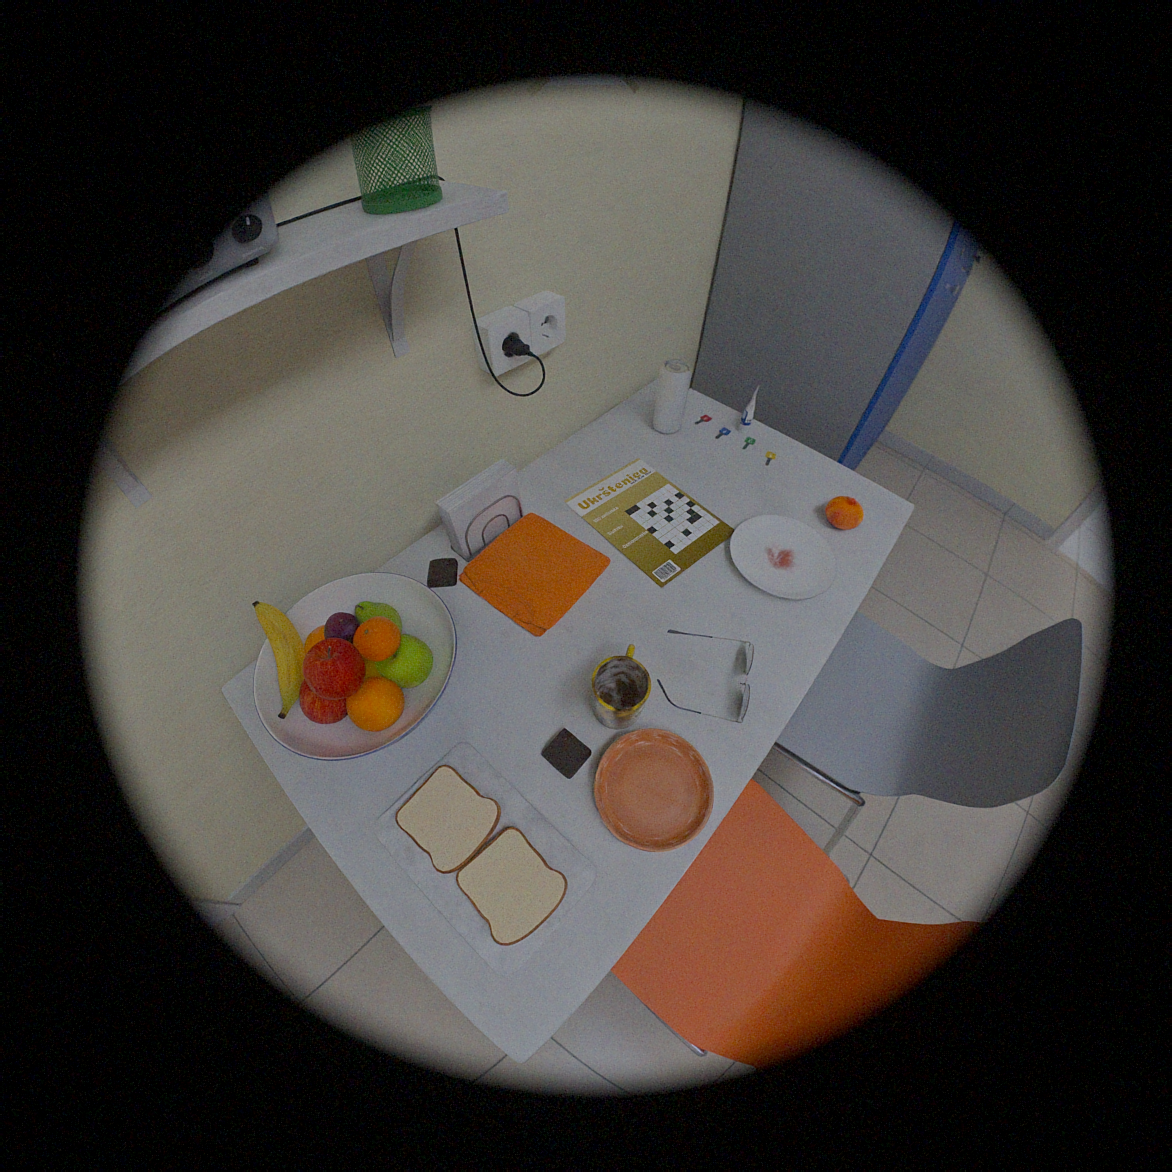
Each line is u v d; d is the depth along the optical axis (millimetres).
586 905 526
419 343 620
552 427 974
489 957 481
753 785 856
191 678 623
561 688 685
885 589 1692
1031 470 1763
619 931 510
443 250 558
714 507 907
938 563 1775
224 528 550
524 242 642
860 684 992
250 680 673
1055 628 737
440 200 399
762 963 697
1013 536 1884
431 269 563
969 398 1786
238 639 660
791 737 914
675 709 671
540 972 482
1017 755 653
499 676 693
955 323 1637
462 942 496
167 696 601
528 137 529
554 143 563
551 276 723
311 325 492
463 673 694
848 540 868
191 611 570
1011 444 1767
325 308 492
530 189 589
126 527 442
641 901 529
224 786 797
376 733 601
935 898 1093
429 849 535
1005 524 1925
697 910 741
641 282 904
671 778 606
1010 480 1862
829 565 812
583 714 663
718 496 924
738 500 920
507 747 633
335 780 597
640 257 853
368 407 619
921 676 996
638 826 573
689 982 677
